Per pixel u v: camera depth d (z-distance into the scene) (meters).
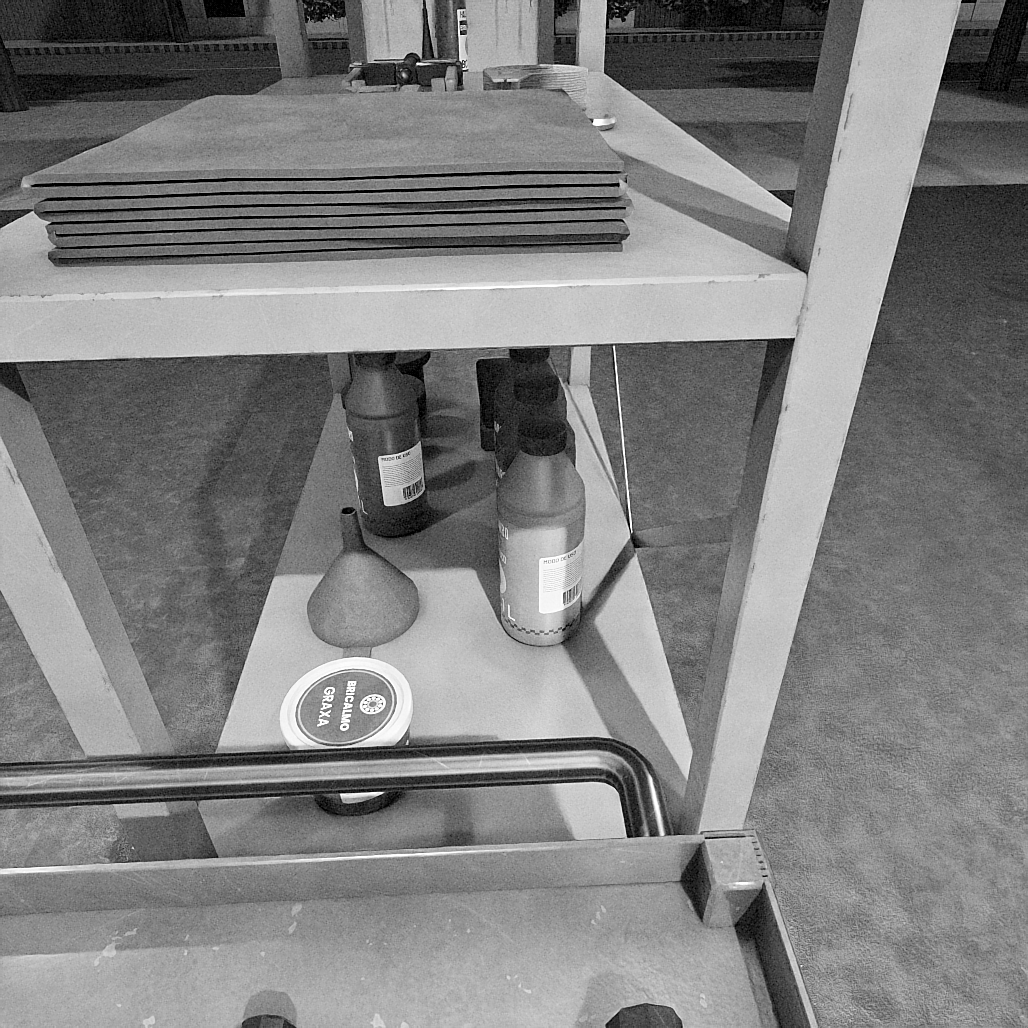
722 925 0.319
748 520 0.413
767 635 0.443
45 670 0.433
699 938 0.316
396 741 0.600
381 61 1.005
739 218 0.402
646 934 0.317
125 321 0.324
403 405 0.861
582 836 0.616
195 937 0.319
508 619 0.786
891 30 0.274
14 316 0.321
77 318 0.322
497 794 0.648
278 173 0.331
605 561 0.905
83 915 0.327
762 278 0.326
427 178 0.333
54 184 0.334
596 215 0.345
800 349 0.342
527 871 0.326
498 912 0.326
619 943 0.315
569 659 0.775
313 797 0.638
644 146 0.575
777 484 0.383
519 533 0.711
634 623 0.817
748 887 0.304
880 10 0.271
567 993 0.299
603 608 0.837
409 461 0.898
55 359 0.332
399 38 4.218
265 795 0.378
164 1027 0.292
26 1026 0.293
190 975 0.307
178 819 0.529
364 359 0.835
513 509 0.703
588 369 1.281
